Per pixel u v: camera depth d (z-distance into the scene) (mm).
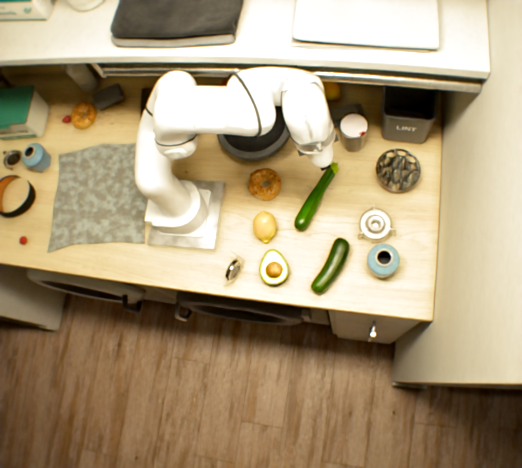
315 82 835
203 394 2077
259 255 1255
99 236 1338
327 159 902
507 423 1845
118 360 2178
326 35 803
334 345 2049
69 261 1337
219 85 1418
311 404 1996
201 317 2174
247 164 1331
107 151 1411
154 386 2120
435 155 1254
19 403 2194
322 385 2011
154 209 1236
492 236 705
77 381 2180
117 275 1302
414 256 1191
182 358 2135
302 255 1237
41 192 1417
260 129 806
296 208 1274
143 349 2174
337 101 1342
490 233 718
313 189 1254
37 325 2181
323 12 833
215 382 2084
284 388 2032
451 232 1037
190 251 1288
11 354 2270
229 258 1265
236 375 2079
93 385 2163
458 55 790
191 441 2028
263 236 1222
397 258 1125
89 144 1435
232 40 856
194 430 2040
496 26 748
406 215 1223
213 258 1272
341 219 1247
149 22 870
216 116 790
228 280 1208
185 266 1278
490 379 628
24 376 2228
